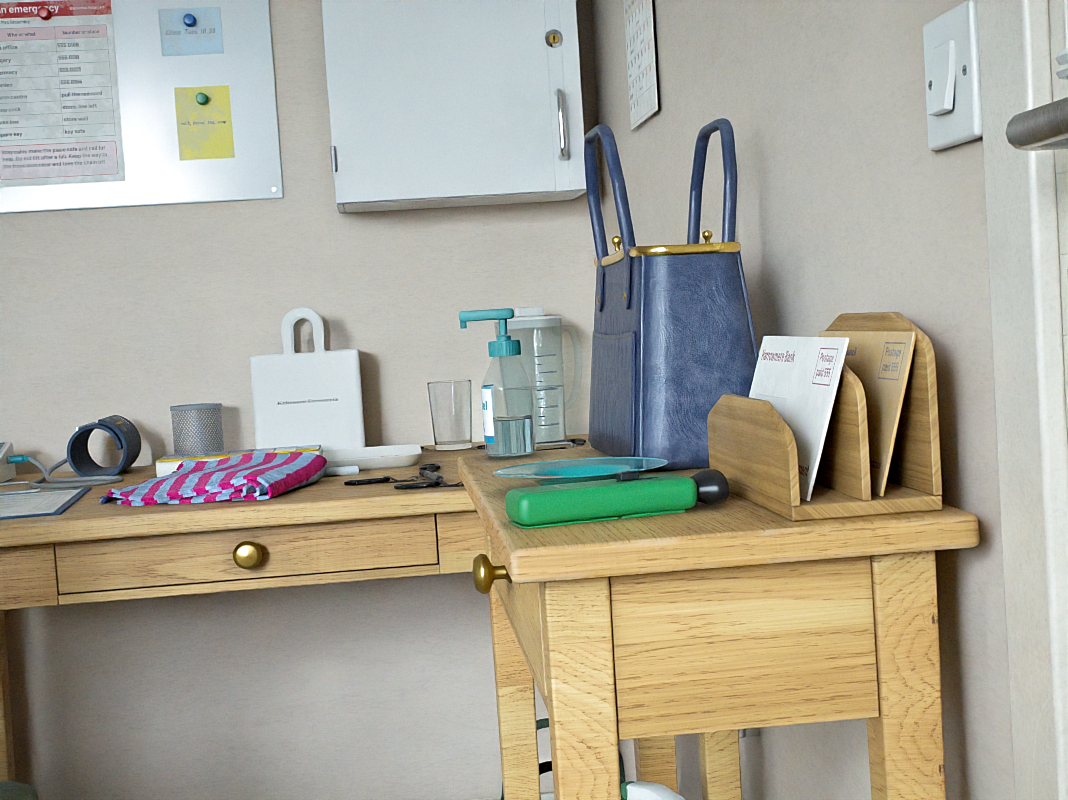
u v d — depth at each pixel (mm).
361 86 2390
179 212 2554
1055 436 881
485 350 2616
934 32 1017
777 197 1483
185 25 2531
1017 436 915
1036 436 888
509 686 1592
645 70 2087
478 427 2621
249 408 2581
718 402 1180
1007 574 945
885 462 1006
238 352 2574
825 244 1335
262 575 1869
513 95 2414
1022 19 870
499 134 2415
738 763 1621
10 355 2538
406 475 2083
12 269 2532
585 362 2634
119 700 2583
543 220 2615
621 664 979
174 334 2563
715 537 955
